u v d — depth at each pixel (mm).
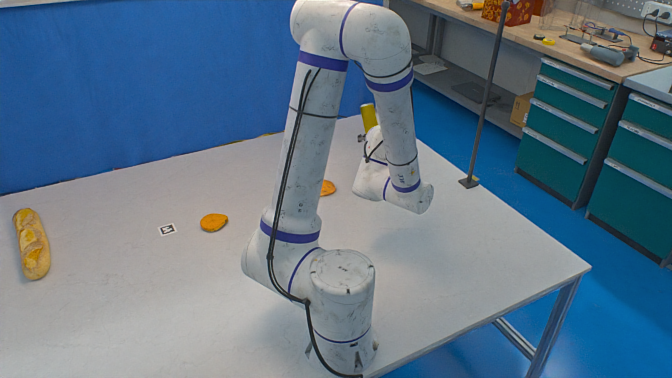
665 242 2600
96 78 1825
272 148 2210
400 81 1094
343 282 1149
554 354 2201
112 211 1808
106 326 1381
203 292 1494
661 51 2809
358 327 1204
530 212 3062
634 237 2748
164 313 1424
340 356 1241
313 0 1091
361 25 1020
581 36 3058
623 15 3215
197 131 2131
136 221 1764
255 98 2190
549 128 3056
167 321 1401
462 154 3624
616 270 2655
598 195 2878
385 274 1576
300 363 1298
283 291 1191
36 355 1298
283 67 2189
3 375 1248
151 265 1583
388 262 1622
